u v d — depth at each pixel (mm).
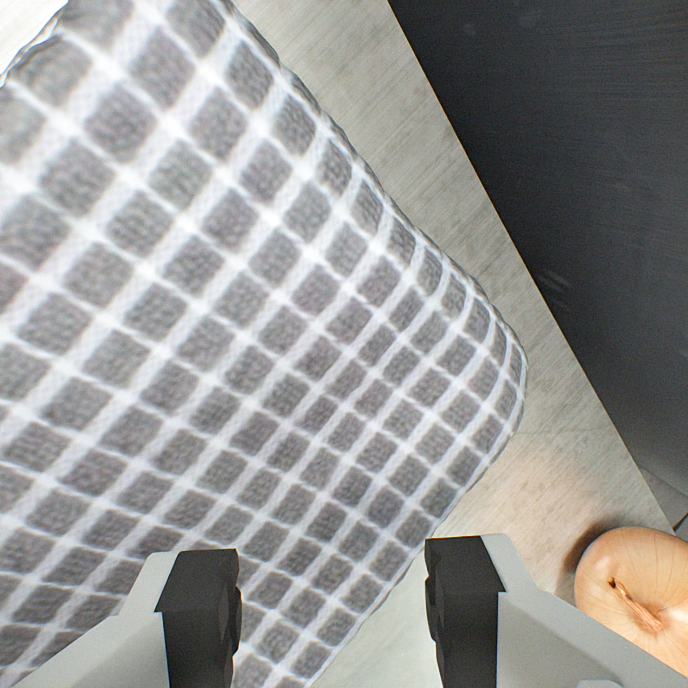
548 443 300
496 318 157
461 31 269
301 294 117
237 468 127
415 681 326
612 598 312
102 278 98
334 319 123
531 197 335
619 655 74
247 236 108
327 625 154
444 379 148
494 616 88
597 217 300
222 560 97
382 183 194
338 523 147
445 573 92
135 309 102
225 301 110
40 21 137
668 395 406
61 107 86
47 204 89
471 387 150
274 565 144
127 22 88
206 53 96
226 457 125
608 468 337
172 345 108
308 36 165
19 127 84
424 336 141
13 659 127
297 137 108
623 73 217
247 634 149
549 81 249
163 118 94
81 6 86
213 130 98
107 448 110
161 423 114
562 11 217
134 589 90
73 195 91
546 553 341
